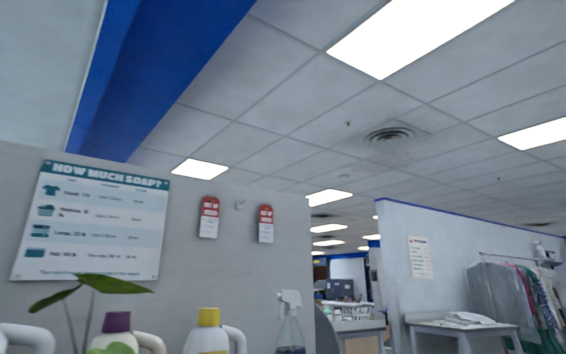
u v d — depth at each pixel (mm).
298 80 2607
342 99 2869
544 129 3403
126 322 717
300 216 1220
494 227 4997
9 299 716
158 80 2182
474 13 1976
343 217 7853
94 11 1646
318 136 3576
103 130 2898
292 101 2901
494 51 2294
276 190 5646
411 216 3899
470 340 3853
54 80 2200
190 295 921
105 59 1638
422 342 3391
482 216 7574
